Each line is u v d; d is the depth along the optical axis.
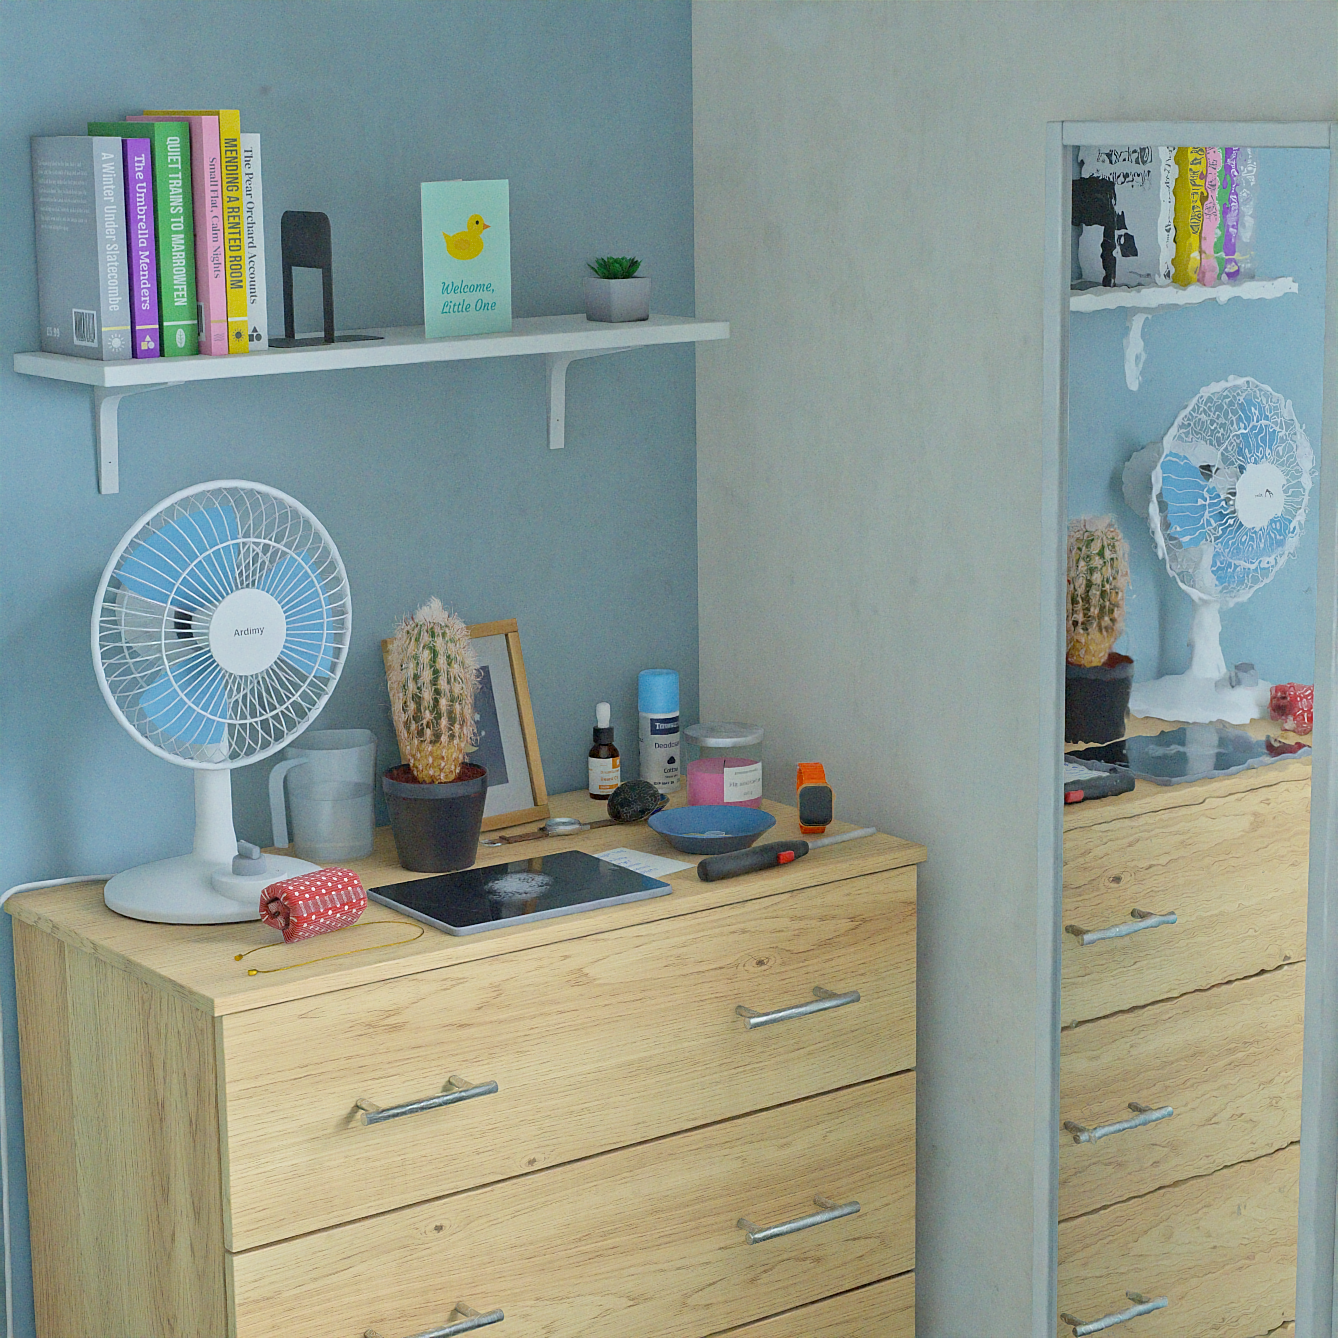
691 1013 2.816
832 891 2.901
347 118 2.945
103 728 2.883
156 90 2.817
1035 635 2.871
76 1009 2.739
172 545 2.652
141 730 2.908
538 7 3.060
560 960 2.713
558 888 2.790
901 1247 3.030
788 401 3.129
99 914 2.755
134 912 2.730
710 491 3.257
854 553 3.074
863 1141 2.976
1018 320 2.835
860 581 3.072
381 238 2.989
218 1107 2.535
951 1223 3.085
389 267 2.999
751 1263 2.909
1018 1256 3.007
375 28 2.949
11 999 2.867
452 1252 2.689
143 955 2.623
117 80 2.792
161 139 2.669
